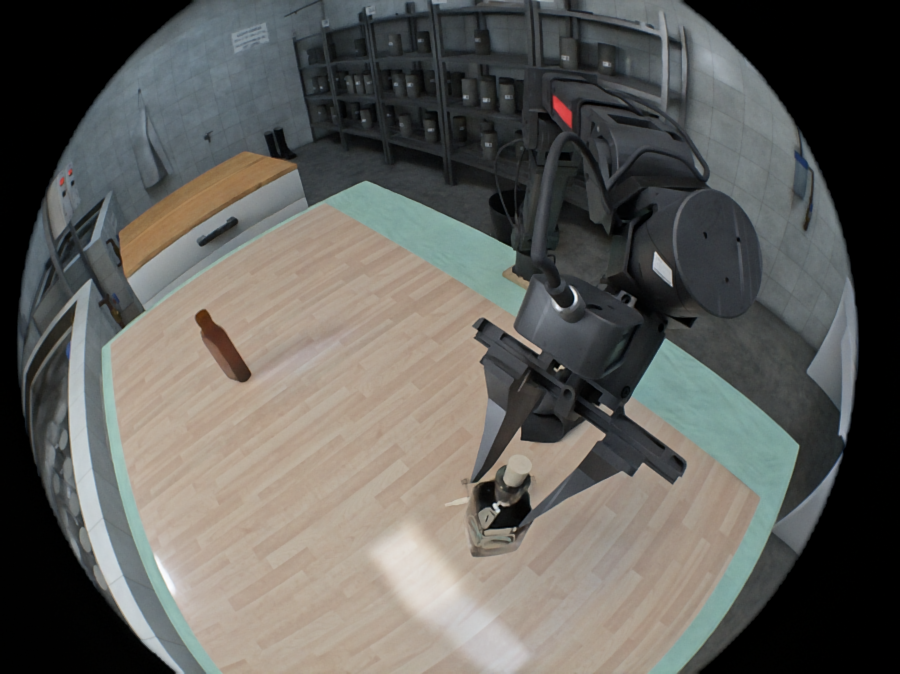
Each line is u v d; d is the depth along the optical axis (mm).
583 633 341
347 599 401
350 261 860
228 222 1171
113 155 2234
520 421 269
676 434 508
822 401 1158
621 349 163
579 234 2165
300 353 687
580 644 331
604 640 327
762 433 471
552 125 396
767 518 368
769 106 883
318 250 908
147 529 448
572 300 133
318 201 2742
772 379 1339
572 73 342
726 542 371
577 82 311
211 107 2812
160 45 1745
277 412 604
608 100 262
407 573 425
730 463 454
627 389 208
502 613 378
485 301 734
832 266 1023
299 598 400
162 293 1115
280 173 1261
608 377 205
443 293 759
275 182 1266
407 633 368
